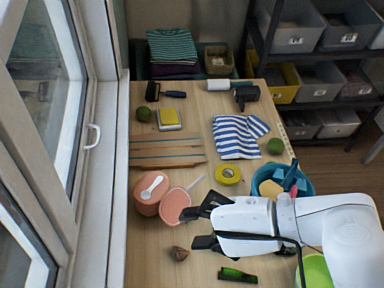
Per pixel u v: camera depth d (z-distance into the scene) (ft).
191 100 4.761
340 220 1.460
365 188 7.526
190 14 6.434
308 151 8.128
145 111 4.281
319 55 5.817
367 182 7.638
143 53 6.329
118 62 3.901
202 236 2.058
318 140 7.758
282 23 6.263
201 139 4.274
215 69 5.923
